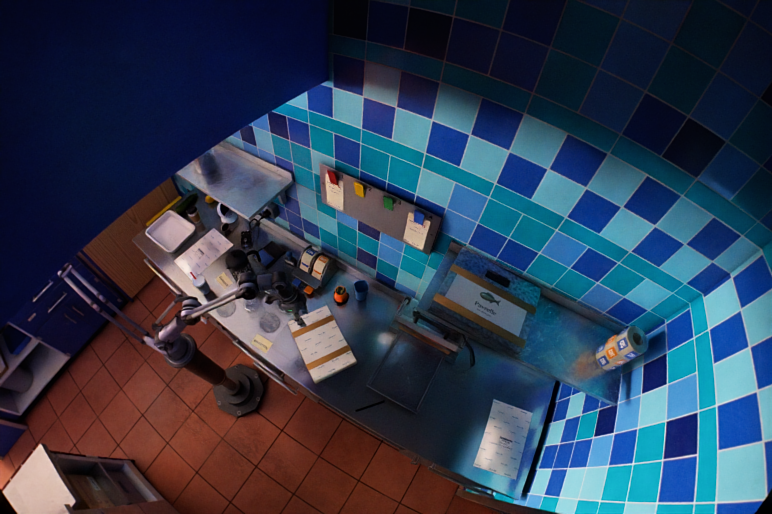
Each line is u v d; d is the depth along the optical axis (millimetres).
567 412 1038
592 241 738
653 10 349
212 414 1720
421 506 1505
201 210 1694
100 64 302
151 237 1479
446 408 1147
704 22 307
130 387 1701
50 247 331
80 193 355
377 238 1239
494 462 995
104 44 292
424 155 853
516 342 798
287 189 1339
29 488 619
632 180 576
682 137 453
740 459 294
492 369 1268
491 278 978
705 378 484
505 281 950
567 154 632
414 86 720
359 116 871
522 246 885
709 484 326
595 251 751
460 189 868
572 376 776
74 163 329
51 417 1381
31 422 1300
